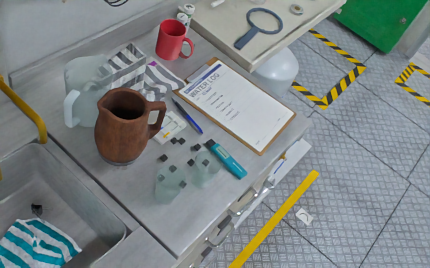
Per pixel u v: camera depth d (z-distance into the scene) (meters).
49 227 1.121
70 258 1.082
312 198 2.319
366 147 2.654
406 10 2.974
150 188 1.074
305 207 2.273
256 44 1.522
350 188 2.427
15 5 0.958
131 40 1.376
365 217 2.331
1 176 0.860
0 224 1.099
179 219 1.043
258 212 2.183
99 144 1.031
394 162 2.636
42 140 0.932
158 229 1.014
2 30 0.975
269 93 1.388
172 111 1.211
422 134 2.857
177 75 1.333
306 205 2.282
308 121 1.355
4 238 1.038
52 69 1.171
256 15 1.626
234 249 2.029
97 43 1.252
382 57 3.277
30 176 1.168
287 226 2.176
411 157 2.700
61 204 1.171
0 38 0.965
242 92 1.351
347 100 2.875
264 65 1.971
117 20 1.284
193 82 1.324
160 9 1.395
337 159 2.534
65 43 1.170
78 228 1.143
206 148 1.192
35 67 1.113
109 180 1.059
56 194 1.183
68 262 1.085
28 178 1.166
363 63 3.181
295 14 1.690
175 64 1.360
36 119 0.897
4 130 1.070
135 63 1.292
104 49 1.298
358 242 2.224
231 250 2.022
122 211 1.019
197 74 1.337
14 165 1.075
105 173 1.068
